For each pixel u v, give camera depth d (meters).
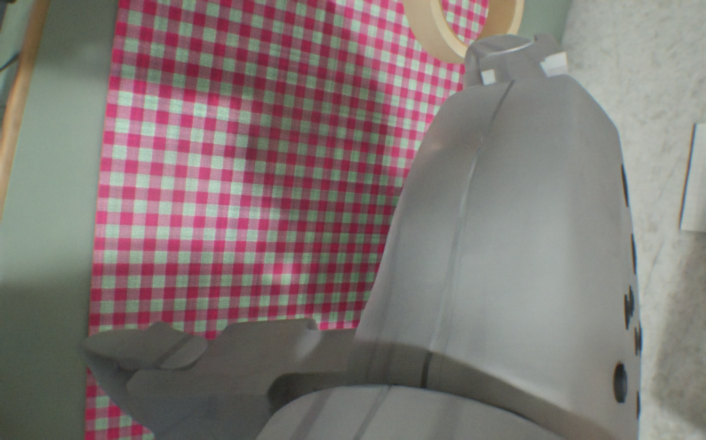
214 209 0.316
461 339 0.073
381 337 0.080
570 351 0.070
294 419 0.066
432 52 0.387
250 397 0.099
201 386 0.106
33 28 0.249
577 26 0.481
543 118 0.095
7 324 0.261
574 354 0.070
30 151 0.256
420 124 0.398
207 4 0.293
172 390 0.107
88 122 0.270
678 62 0.398
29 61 0.251
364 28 0.356
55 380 0.279
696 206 0.365
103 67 0.269
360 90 0.362
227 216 0.322
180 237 0.307
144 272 0.298
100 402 0.294
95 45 0.265
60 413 0.283
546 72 0.134
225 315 0.331
